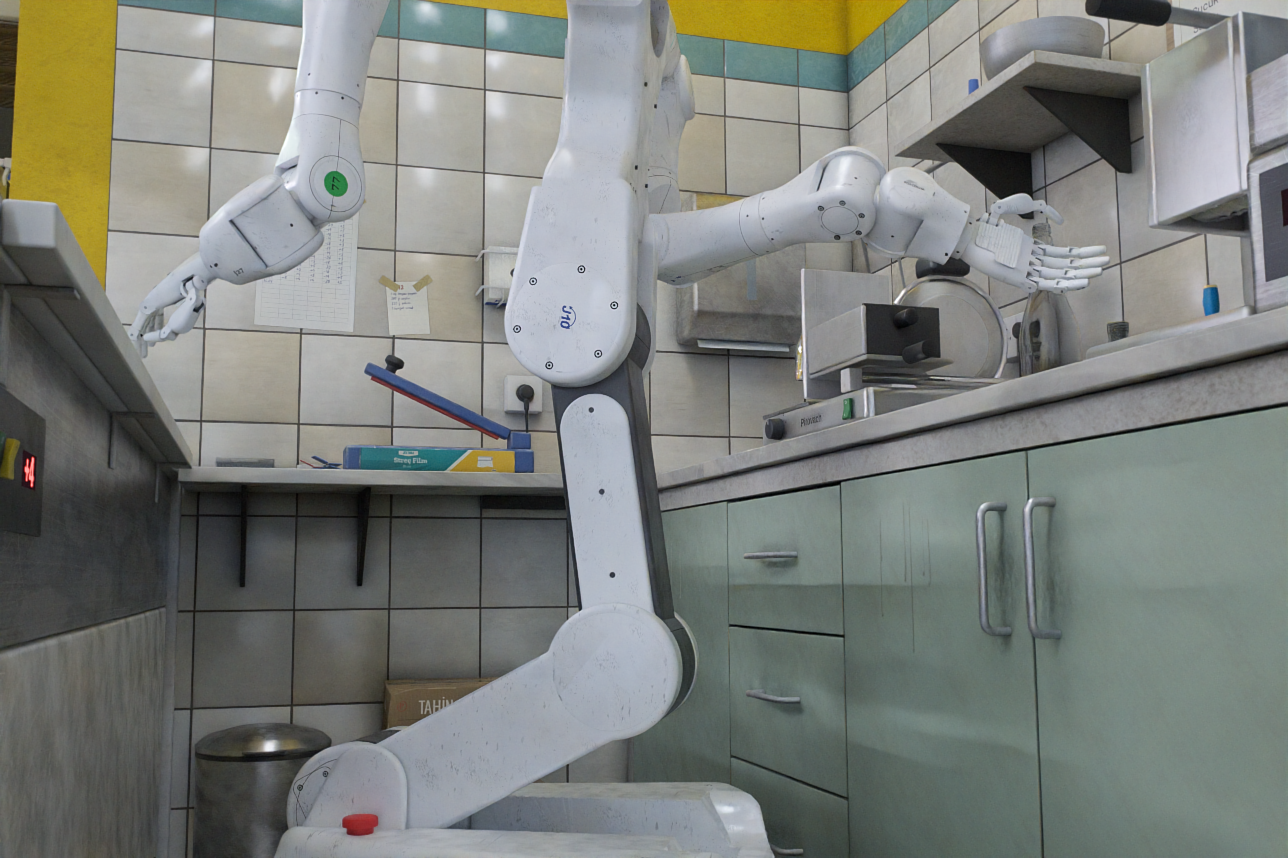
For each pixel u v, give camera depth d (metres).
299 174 1.392
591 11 1.512
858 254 3.066
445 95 2.837
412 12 2.835
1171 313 1.997
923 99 2.779
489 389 2.792
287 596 2.616
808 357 2.086
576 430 1.482
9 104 3.922
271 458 2.637
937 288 2.174
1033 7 2.384
